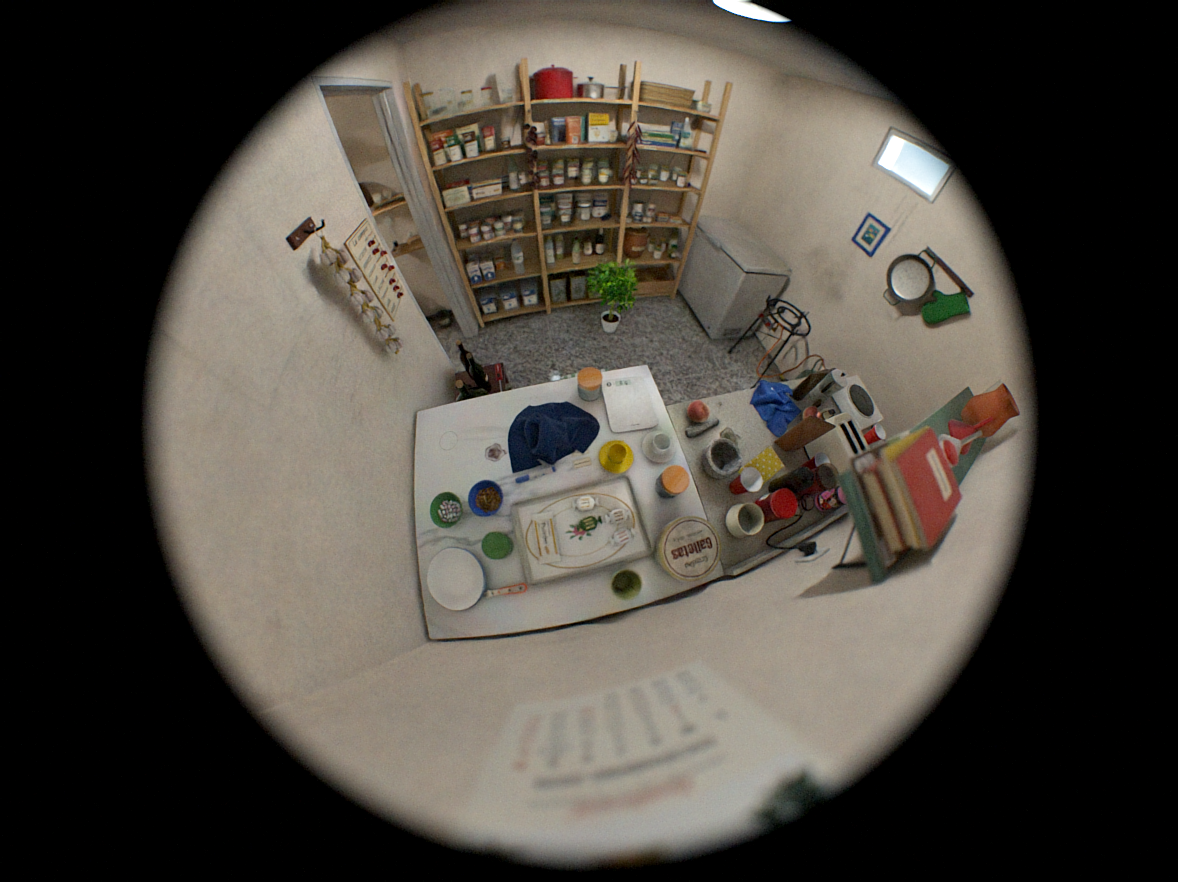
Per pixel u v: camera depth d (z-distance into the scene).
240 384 0.248
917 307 0.857
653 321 2.439
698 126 1.252
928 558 0.203
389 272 0.809
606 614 0.665
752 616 0.384
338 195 0.462
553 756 0.150
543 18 0.524
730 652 0.293
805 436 0.787
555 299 2.374
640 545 0.754
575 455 0.883
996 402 0.265
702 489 0.835
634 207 1.817
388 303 0.807
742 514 0.756
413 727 0.189
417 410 0.995
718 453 0.864
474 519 0.779
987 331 0.476
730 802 0.063
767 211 1.730
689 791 0.083
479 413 0.948
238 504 0.216
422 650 0.528
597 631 0.582
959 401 0.418
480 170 1.376
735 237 1.809
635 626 0.554
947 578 0.140
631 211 1.945
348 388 0.580
